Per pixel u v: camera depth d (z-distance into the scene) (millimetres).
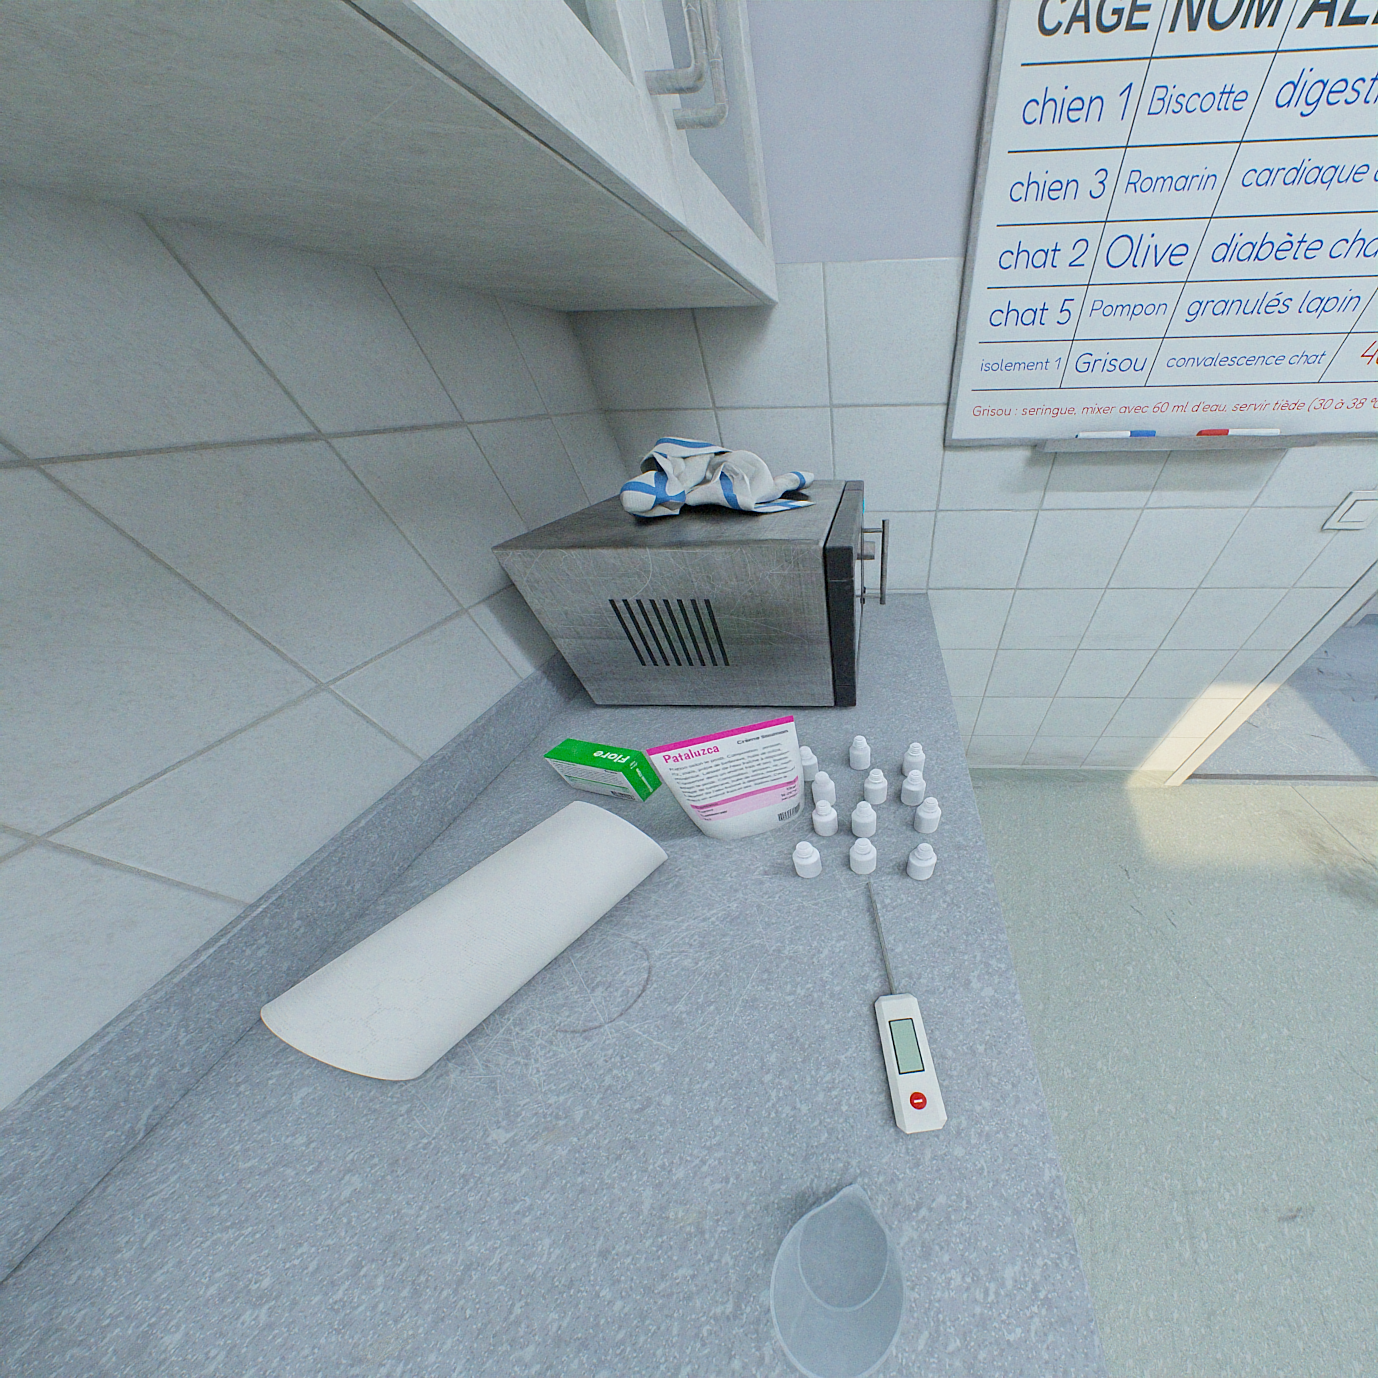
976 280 664
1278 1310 732
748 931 412
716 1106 312
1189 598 1070
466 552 546
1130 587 1053
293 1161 293
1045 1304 243
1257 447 777
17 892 263
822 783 501
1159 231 620
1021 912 1291
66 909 279
